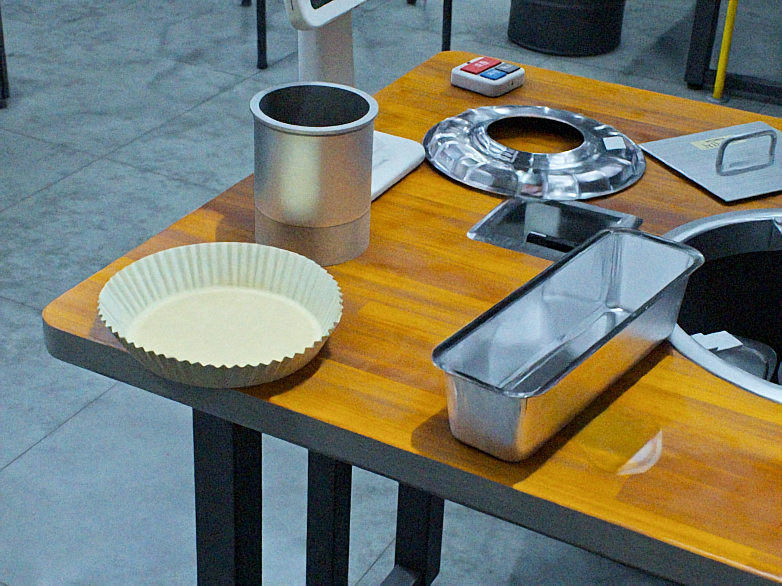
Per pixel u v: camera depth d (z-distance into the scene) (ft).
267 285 4.076
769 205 4.722
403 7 13.909
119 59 12.338
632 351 3.717
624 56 12.926
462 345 3.468
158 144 10.808
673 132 5.238
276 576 6.583
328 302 3.901
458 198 4.680
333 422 3.527
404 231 4.454
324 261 4.225
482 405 3.342
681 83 12.379
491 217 4.545
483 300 4.092
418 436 3.487
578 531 3.289
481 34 13.310
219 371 3.541
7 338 8.298
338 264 4.246
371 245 4.362
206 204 4.563
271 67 12.338
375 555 6.739
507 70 5.531
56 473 7.197
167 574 6.567
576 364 3.360
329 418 3.539
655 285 3.983
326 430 3.544
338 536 5.412
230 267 4.089
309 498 5.353
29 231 9.477
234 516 4.559
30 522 6.856
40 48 12.476
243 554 4.678
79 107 11.367
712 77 12.127
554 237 4.549
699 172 4.884
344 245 4.229
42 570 6.562
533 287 3.700
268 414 3.619
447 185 4.764
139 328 3.876
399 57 12.689
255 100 4.183
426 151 4.964
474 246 4.384
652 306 3.707
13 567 6.574
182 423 7.619
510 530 6.945
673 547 3.178
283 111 4.319
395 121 5.230
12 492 7.052
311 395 3.625
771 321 4.827
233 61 12.425
